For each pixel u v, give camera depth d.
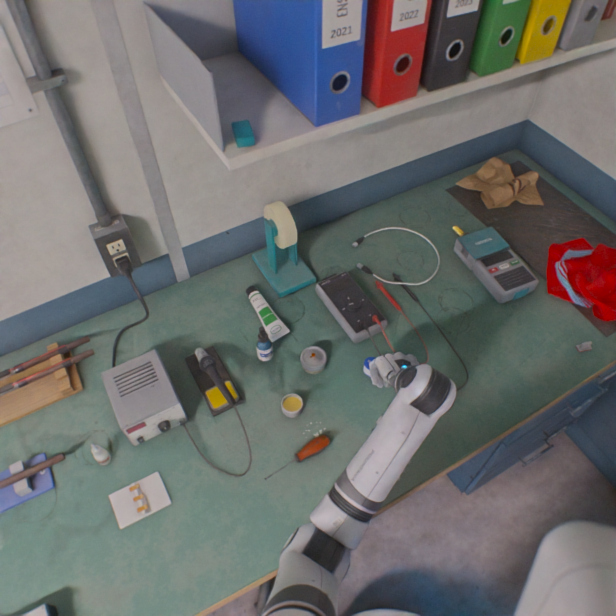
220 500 0.931
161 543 0.885
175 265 1.213
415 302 1.204
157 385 0.977
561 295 1.192
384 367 0.898
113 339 1.153
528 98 1.427
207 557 0.870
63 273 1.065
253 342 1.143
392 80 0.749
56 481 0.953
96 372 1.101
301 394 1.063
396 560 1.680
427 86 0.800
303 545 0.727
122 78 0.837
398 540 1.720
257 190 1.177
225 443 0.999
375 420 1.024
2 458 0.981
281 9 0.686
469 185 1.434
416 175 1.427
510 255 1.236
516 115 1.457
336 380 1.081
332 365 1.104
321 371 1.095
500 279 1.190
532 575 0.283
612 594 0.220
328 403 1.049
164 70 0.816
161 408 0.948
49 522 0.906
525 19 0.790
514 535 1.717
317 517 0.753
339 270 1.268
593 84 1.261
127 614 0.815
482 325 1.161
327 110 0.731
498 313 1.180
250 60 0.862
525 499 1.792
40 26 0.720
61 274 1.064
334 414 1.034
